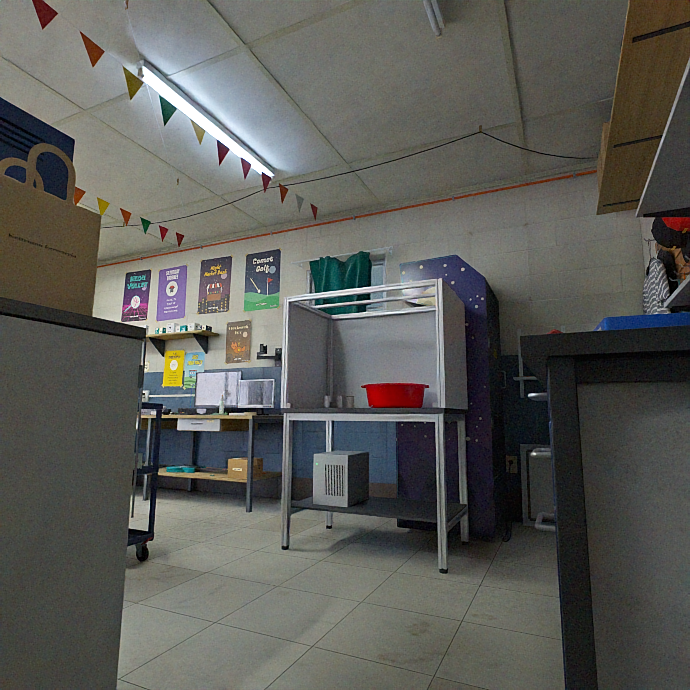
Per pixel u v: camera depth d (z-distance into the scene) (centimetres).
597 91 265.5
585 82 258.4
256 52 238.5
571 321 331.2
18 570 76.4
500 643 151.5
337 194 390.6
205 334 461.0
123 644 149.4
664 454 59.5
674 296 151.3
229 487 436.5
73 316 87.4
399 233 398.7
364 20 218.8
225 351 461.7
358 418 248.1
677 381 59.1
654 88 199.6
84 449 88.1
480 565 231.1
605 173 269.2
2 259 81.9
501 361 347.8
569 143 316.0
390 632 158.8
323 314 318.6
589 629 57.1
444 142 314.7
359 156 333.3
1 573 74.1
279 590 196.4
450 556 245.7
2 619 73.9
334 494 262.3
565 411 61.7
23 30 225.7
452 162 340.4
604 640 59.4
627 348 58.1
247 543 268.4
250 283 460.2
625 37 172.9
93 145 321.7
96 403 90.9
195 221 446.7
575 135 307.0
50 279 89.1
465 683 128.7
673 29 168.6
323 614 172.9
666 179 147.0
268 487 418.4
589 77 254.6
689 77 103.0
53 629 80.9
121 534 94.2
